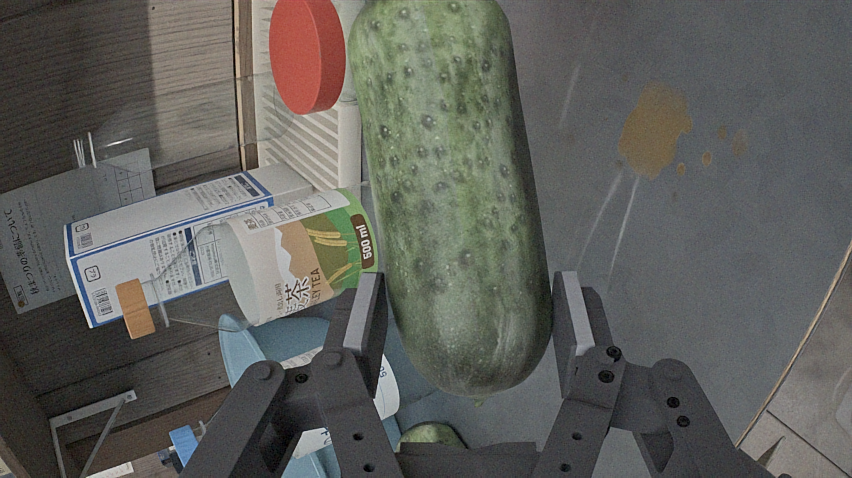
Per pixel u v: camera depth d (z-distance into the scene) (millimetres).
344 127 403
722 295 208
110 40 436
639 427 134
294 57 261
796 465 917
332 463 455
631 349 260
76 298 540
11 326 493
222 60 525
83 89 442
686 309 226
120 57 452
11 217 441
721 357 214
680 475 111
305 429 144
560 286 163
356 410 120
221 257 459
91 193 495
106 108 469
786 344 184
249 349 659
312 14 235
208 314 676
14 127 408
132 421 675
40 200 458
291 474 677
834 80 139
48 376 553
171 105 515
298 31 250
